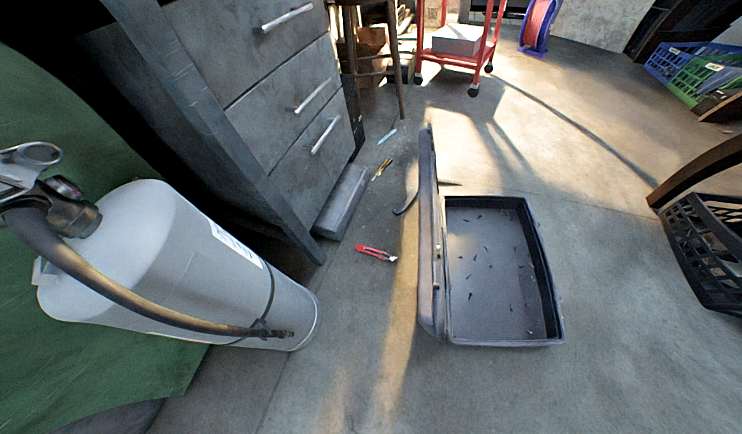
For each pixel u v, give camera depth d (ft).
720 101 3.264
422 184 1.538
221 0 0.928
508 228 2.607
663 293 1.852
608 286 2.035
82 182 0.932
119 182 1.123
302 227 2.022
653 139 3.277
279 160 1.678
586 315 1.917
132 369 1.245
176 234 0.766
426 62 5.726
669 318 1.708
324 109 2.087
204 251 0.899
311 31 1.641
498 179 3.108
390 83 5.154
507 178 3.101
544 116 3.896
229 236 1.198
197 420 1.673
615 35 5.445
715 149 1.774
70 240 0.625
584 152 3.251
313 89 1.855
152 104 1.274
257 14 1.152
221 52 1.024
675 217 2.131
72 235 0.572
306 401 1.791
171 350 1.560
